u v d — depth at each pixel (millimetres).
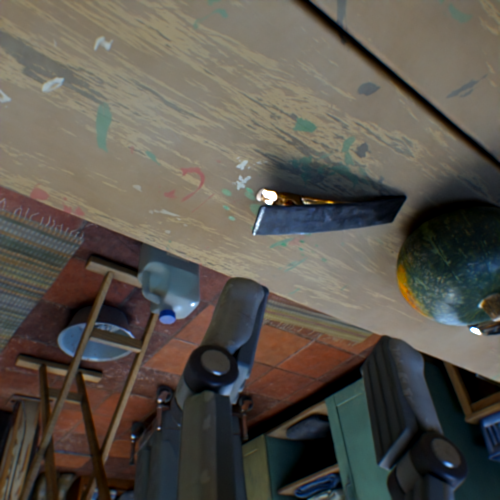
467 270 216
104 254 1552
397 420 111
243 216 238
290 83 185
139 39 166
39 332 1863
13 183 209
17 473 2057
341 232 254
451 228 224
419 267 229
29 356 1978
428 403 118
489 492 1862
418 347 364
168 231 241
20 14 156
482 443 2058
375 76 186
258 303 127
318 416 2483
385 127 205
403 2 165
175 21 163
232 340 110
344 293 299
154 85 180
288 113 195
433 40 177
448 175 230
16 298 1680
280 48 174
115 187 216
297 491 2407
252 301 126
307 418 2487
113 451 2935
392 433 112
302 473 2665
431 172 227
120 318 1757
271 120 197
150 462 2218
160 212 231
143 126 193
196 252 256
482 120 207
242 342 111
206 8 161
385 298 308
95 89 179
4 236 1443
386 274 287
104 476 1478
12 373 2087
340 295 300
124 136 196
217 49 172
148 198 223
